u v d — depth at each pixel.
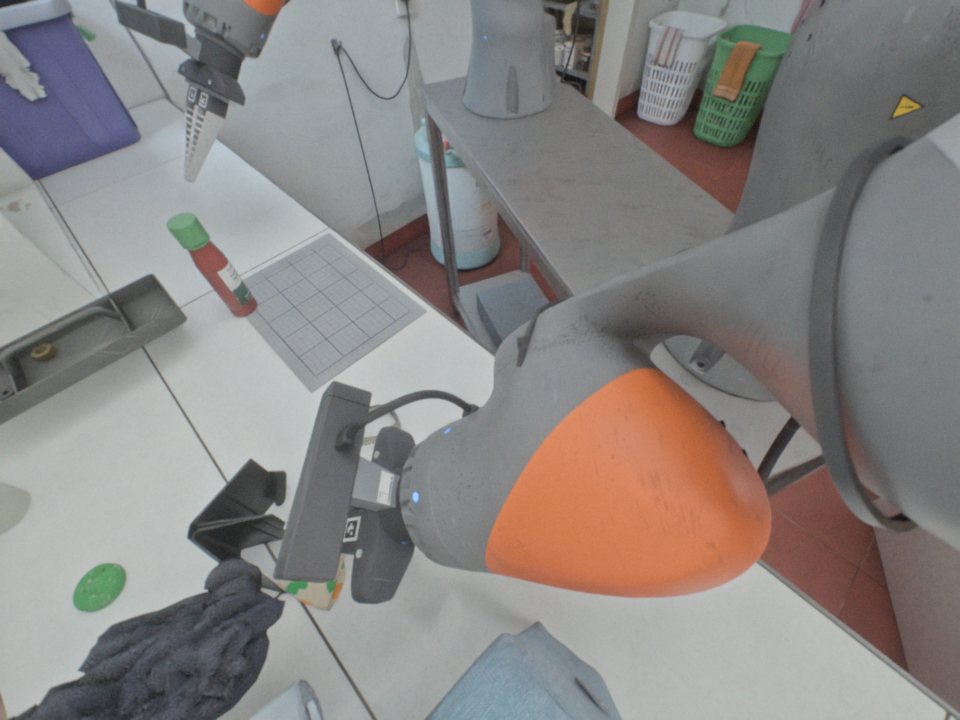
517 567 0.217
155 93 1.194
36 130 0.914
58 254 0.771
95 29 1.047
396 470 0.318
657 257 0.715
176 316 0.581
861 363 0.097
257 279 0.733
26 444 0.562
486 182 0.904
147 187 0.928
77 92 0.922
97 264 0.778
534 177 0.873
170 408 0.587
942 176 0.093
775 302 0.120
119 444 0.556
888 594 1.218
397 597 0.439
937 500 0.095
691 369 0.570
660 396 0.194
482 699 0.213
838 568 1.263
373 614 0.430
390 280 0.722
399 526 0.294
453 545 0.242
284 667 0.407
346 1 1.396
